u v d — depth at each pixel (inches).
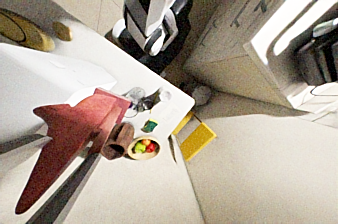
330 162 14.04
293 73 13.63
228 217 19.71
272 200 16.23
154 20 10.29
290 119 18.14
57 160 2.12
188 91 39.13
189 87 39.96
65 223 13.19
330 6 10.29
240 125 24.48
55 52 12.29
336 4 10.32
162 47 27.04
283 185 15.93
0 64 6.19
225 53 15.65
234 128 25.41
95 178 17.91
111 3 29.50
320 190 13.83
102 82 10.63
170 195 23.01
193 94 34.48
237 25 15.74
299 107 17.44
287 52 11.85
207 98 36.32
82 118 3.39
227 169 22.85
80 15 29.78
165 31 24.89
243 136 22.87
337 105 15.49
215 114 33.00
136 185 20.57
